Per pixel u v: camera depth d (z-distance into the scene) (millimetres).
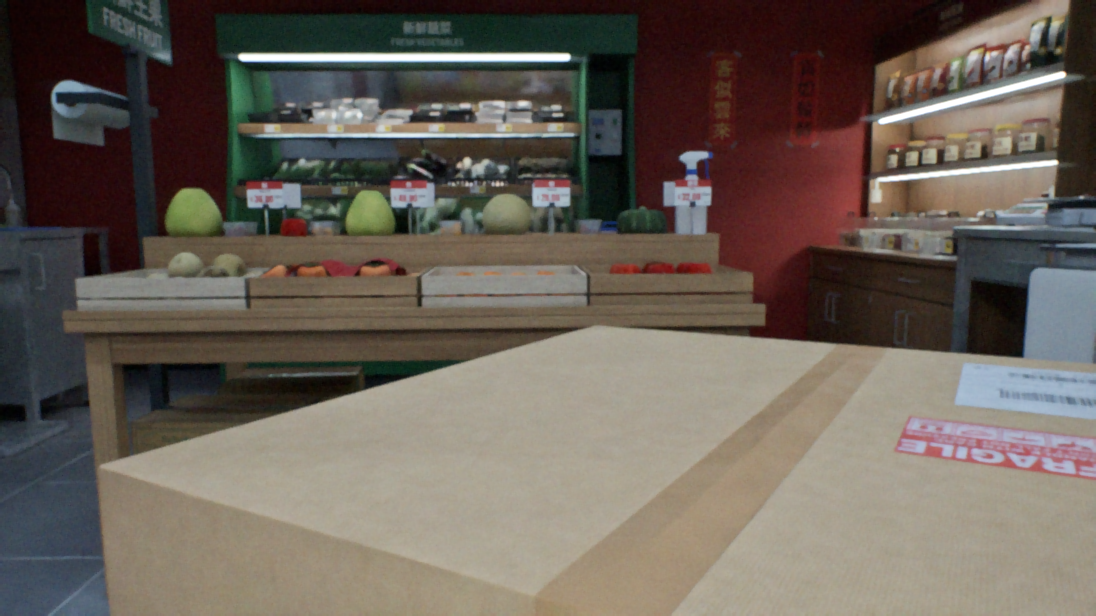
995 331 3050
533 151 4505
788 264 4707
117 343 1797
